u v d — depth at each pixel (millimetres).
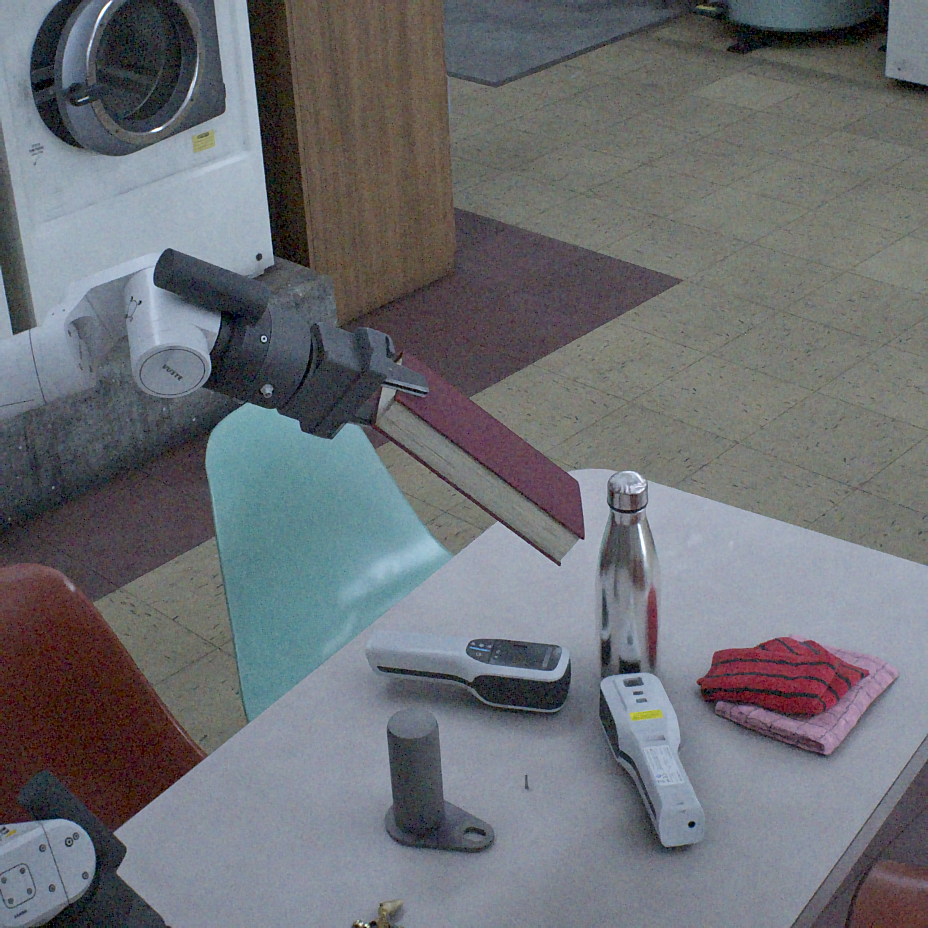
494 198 5135
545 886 1616
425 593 2053
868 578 2038
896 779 1725
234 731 2993
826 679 1797
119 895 1350
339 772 1774
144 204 3798
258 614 2319
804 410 3912
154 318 1432
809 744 1768
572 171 5303
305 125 4124
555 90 6001
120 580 3425
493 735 1816
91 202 3707
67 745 2069
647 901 1593
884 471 3661
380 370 1541
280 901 1613
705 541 2125
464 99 5959
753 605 2001
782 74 6050
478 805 1720
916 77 5781
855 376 4045
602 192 5139
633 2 6944
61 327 1455
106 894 1340
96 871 1367
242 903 1613
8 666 2008
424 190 4496
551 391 4048
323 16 4067
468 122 5746
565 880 1622
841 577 2042
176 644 3226
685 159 5352
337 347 1532
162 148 3807
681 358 4166
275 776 1772
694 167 5288
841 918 2539
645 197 5089
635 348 4225
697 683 1867
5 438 3542
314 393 1544
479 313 4440
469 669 1837
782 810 1693
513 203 5094
